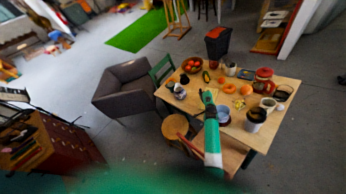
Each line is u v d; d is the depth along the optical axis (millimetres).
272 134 823
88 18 7243
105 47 4415
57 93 3375
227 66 1123
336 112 1466
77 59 4414
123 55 3700
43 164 1158
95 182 76
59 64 4541
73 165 1353
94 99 1602
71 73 3880
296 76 1832
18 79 4574
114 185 72
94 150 1792
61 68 4291
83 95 3010
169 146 1678
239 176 1332
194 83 1267
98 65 3740
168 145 1669
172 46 3255
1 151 1307
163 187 69
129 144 1898
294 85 980
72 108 2817
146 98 1585
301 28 1696
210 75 1273
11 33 6089
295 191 1187
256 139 828
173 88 1214
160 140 1800
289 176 1248
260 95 1001
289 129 1468
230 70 1134
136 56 3457
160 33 3905
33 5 5593
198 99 1137
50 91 3533
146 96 1559
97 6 7238
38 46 6570
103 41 4810
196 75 1328
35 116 1558
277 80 1041
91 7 7290
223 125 912
